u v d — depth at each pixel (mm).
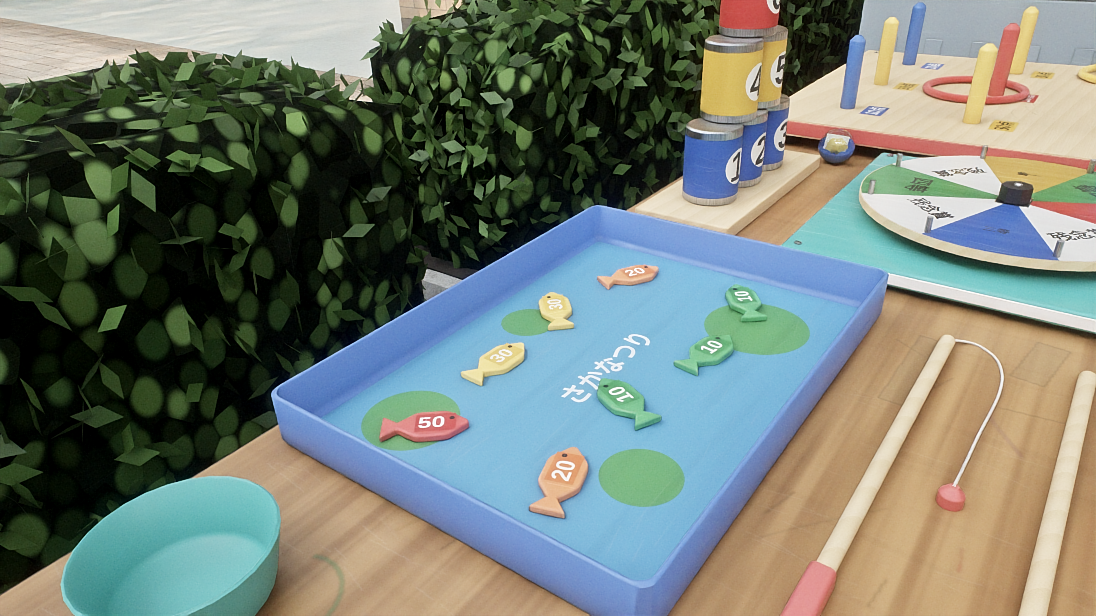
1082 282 714
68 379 706
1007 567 463
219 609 403
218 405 839
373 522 511
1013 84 1235
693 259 822
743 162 959
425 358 676
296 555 488
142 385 760
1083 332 688
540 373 650
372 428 591
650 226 838
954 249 737
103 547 448
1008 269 741
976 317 716
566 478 525
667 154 1493
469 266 1381
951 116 1127
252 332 852
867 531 491
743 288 756
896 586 453
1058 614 434
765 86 944
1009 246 727
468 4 1448
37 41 6361
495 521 455
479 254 1349
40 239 666
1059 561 467
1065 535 484
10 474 660
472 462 553
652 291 771
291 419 558
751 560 473
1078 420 561
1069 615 434
